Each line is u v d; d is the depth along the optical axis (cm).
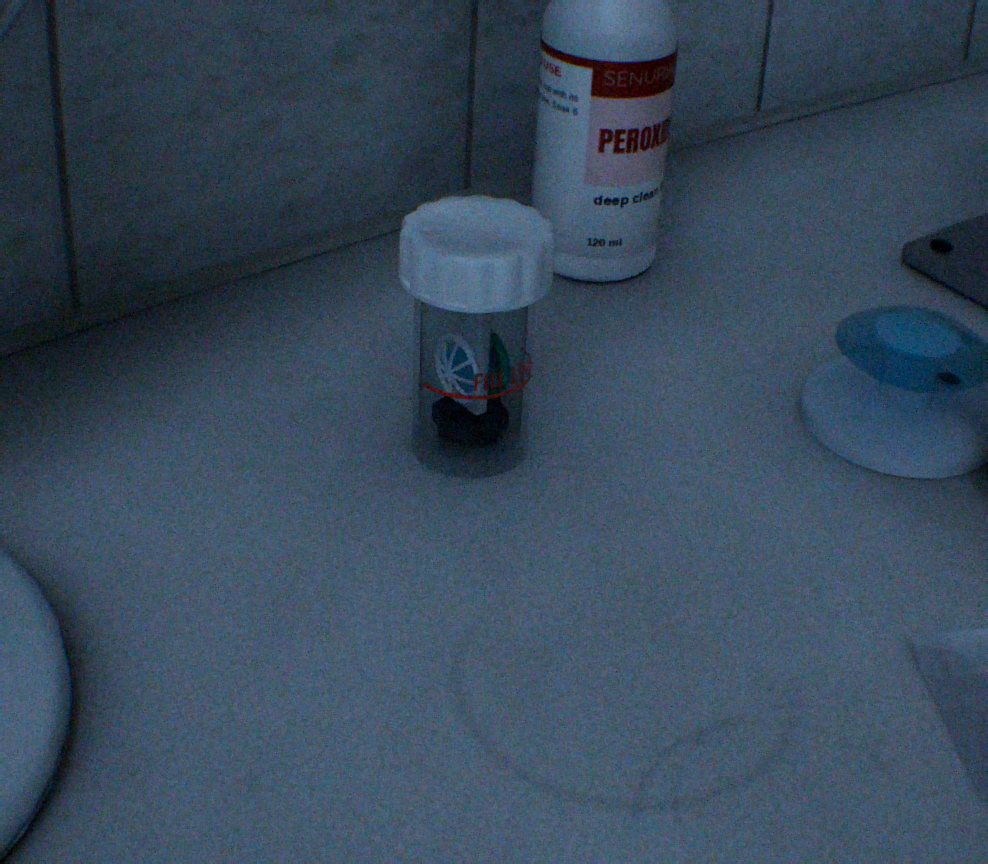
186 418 40.6
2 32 25.6
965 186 57.1
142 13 40.8
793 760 31.2
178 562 35.5
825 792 30.5
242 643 33.3
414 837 28.9
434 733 31.4
